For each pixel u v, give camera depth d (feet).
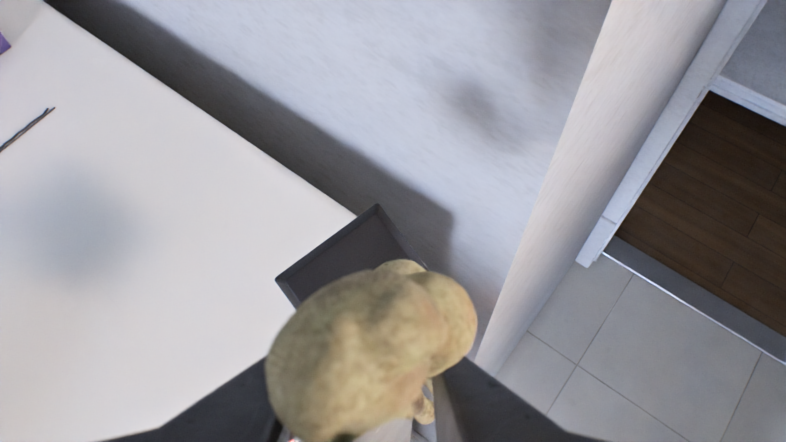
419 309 0.214
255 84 1.337
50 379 0.949
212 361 0.966
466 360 0.386
